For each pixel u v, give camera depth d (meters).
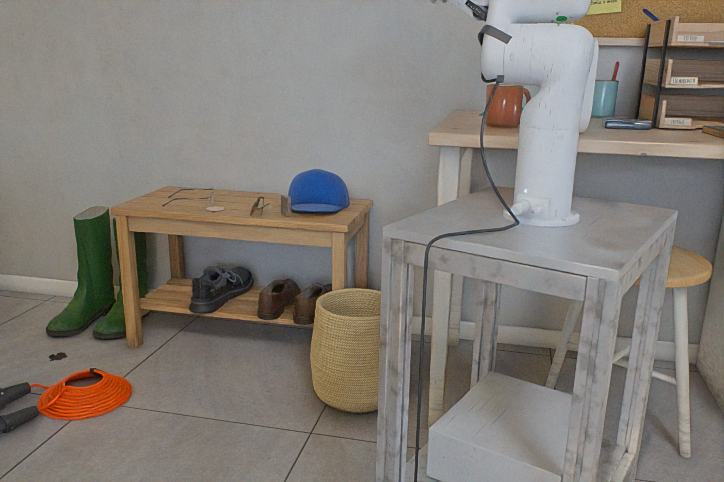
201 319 2.275
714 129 1.418
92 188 2.320
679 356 1.501
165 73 2.141
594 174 1.936
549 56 1.003
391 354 1.094
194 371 1.907
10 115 2.310
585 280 0.880
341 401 1.651
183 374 1.888
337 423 1.654
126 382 1.811
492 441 1.148
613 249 0.943
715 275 1.885
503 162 1.984
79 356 1.986
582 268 0.876
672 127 1.519
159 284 2.369
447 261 0.993
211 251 2.286
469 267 0.974
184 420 1.654
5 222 2.441
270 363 1.965
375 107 2.022
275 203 2.011
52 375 1.868
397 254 1.039
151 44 2.124
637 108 1.777
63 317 2.132
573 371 1.951
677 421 1.693
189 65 2.115
